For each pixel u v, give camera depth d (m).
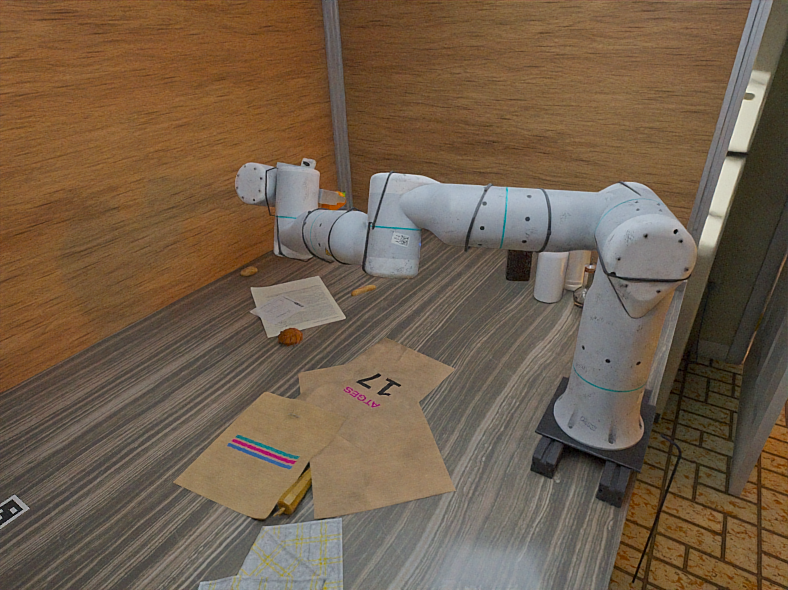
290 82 1.658
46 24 1.045
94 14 1.117
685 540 1.706
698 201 1.345
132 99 1.234
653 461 1.999
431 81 1.643
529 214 0.797
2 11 0.979
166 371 1.196
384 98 1.765
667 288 0.722
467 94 1.597
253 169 1.166
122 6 1.162
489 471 0.910
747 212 2.197
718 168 1.288
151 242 1.375
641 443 0.895
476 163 1.685
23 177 1.079
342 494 0.873
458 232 0.827
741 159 1.521
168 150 1.349
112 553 0.796
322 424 1.022
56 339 1.223
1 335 1.119
